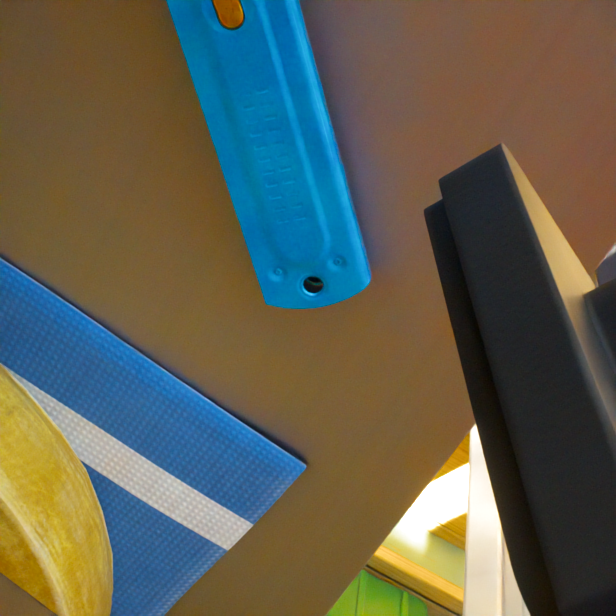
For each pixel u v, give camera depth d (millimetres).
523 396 56
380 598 1177
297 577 223
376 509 212
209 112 171
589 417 53
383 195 182
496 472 55
